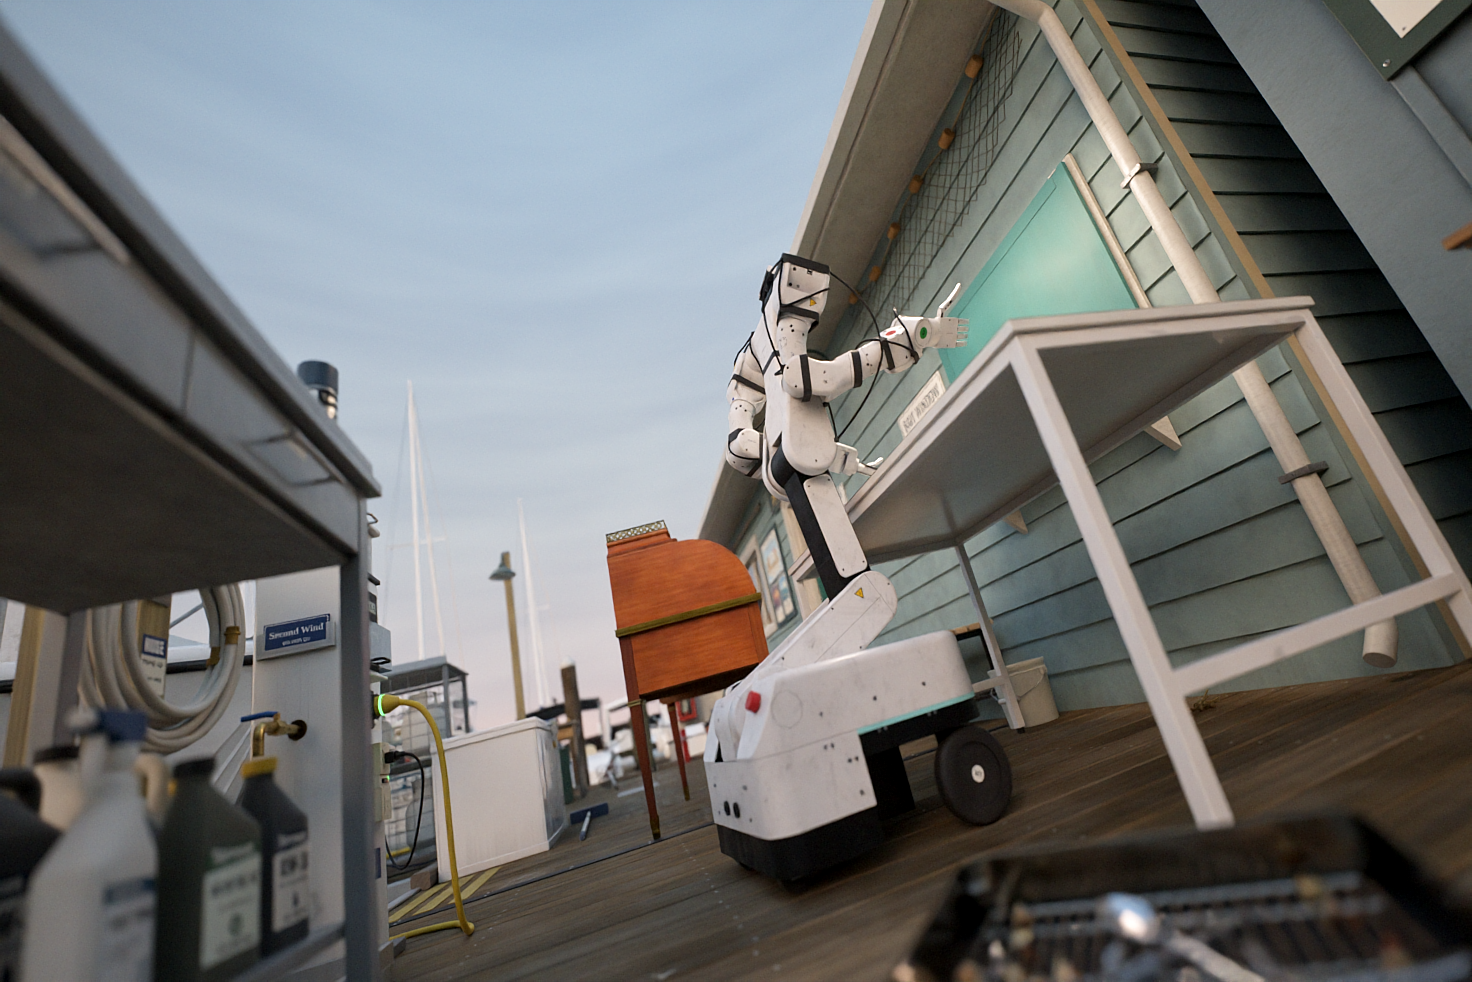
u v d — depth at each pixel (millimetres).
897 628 3942
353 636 943
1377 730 1042
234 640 1329
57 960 457
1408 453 1557
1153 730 1624
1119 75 1915
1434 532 1063
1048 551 2518
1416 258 1298
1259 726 1324
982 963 496
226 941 612
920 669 1248
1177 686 827
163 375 560
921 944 453
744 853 1235
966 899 566
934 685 1243
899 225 3254
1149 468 2017
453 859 1450
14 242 413
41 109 424
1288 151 1997
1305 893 426
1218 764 1139
